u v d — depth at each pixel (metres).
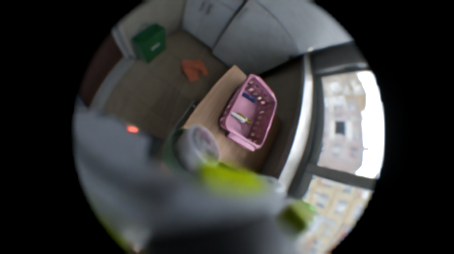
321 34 0.212
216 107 0.297
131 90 0.623
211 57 1.028
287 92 0.577
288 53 0.538
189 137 0.089
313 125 0.376
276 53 0.606
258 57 0.750
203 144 0.105
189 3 0.332
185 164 0.094
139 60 0.594
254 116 0.371
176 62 0.831
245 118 0.339
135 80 0.627
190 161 0.088
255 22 0.417
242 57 0.844
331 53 0.371
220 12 0.436
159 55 0.708
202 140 0.101
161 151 0.856
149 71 0.694
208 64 1.023
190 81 0.937
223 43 0.756
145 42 0.394
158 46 0.585
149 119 0.773
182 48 0.826
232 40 0.682
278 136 0.463
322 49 0.446
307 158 0.345
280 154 0.397
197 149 0.088
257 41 0.587
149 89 0.733
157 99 0.795
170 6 0.270
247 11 0.341
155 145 0.059
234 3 0.315
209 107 0.286
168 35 0.680
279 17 0.290
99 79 0.320
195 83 0.979
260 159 0.413
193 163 0.089
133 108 0.666
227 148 0.326
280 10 0.231
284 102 0.555
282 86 0.662
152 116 0.787
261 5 0.254
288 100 0.532
